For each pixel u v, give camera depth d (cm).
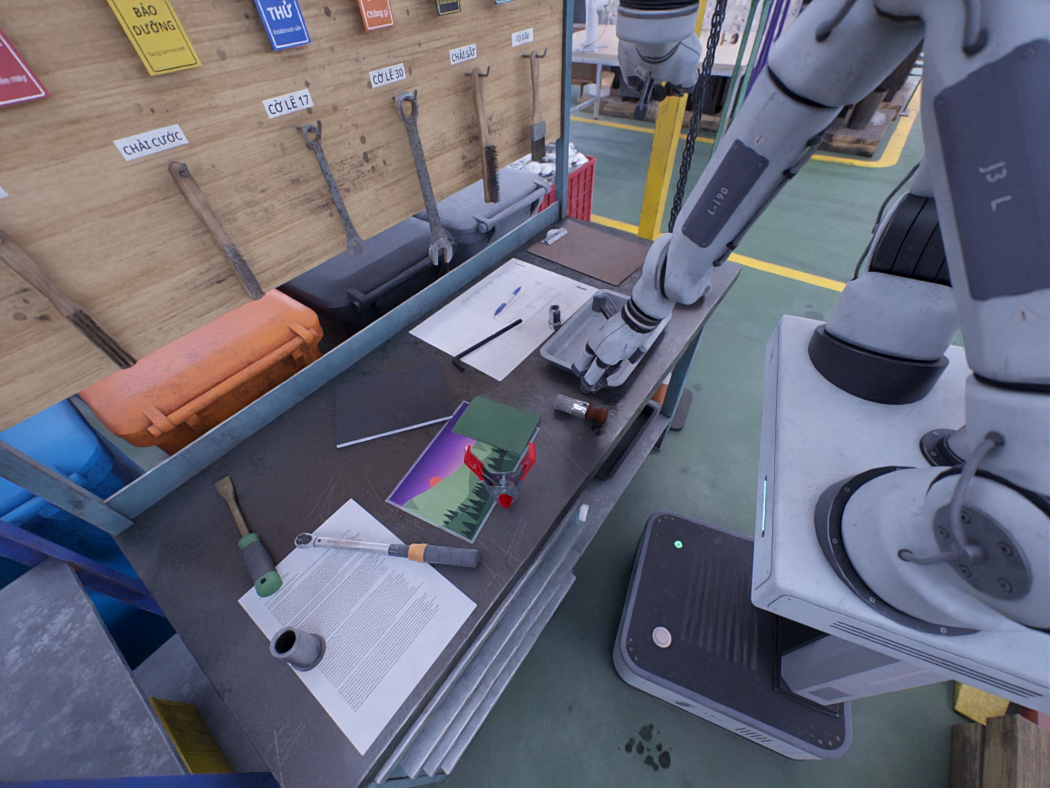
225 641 58.7
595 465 75.4
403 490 73.4
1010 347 26.0
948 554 31.6
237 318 101.7
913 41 29.9
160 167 55.5
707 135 434.0
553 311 96.7
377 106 75.0
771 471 55.8
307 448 80.5
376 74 72.4
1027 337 25.2
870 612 42.4
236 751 77.3
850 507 44.2
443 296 110.5
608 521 158.7
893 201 320.5
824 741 94.4
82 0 44.9
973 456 28.7
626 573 145.8
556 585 97.4
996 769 98.6
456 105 88.1
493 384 89.7
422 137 85.0
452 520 69.2
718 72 296.7
